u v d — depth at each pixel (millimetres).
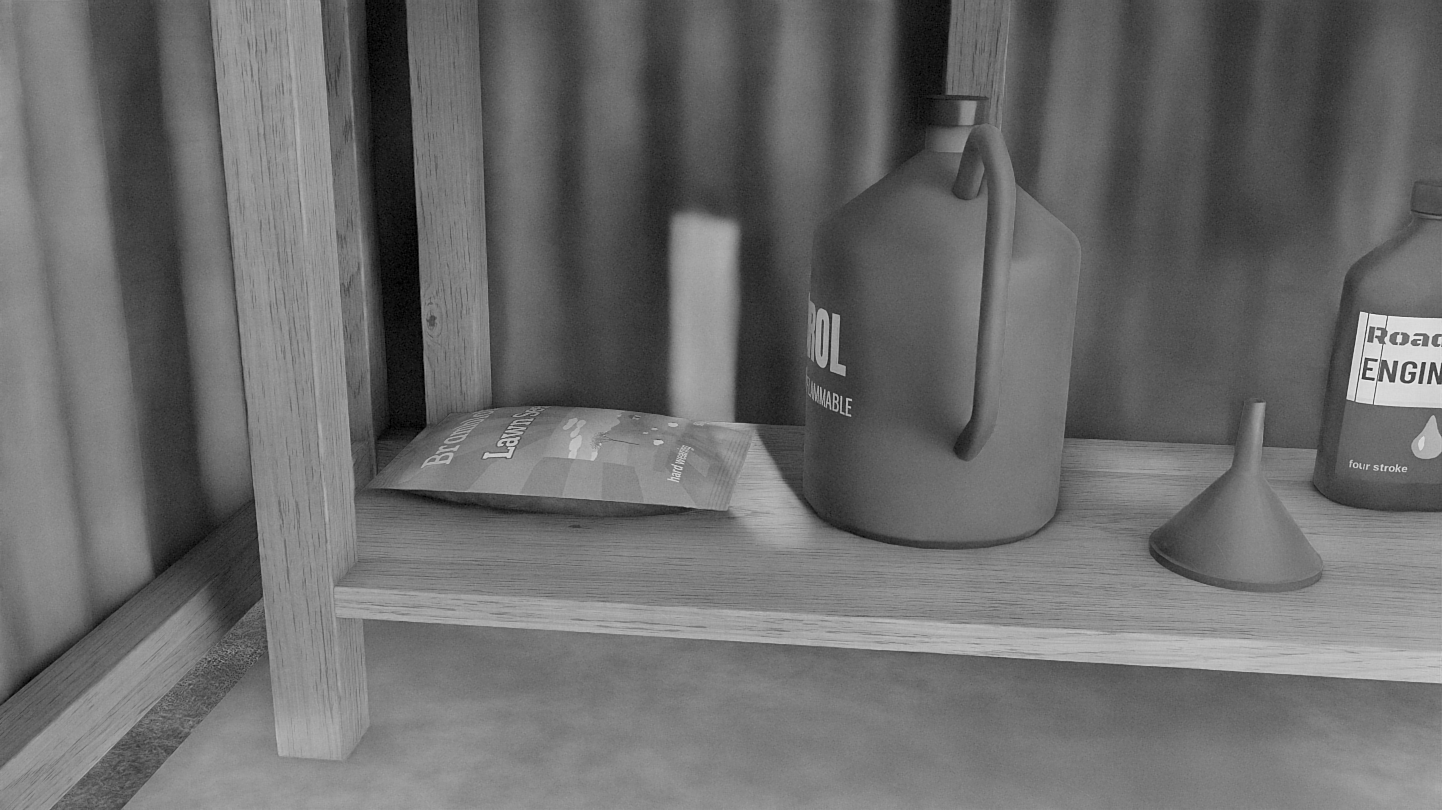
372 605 792
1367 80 1041
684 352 1159
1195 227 1100
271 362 753
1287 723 886
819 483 896
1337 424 943
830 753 842
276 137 715
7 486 751
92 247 806
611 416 961
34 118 762
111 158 843
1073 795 802
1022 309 817
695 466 901
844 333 848
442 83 1014
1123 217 1095
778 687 922
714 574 818
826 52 1090
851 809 784
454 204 1040
